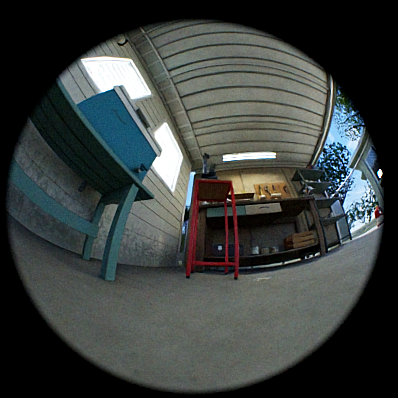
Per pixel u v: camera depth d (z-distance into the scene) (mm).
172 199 1610
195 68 662
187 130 1843
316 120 717
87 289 115
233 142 2001
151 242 1070
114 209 683
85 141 204
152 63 524
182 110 1453
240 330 88
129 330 64
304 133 1184
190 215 2191
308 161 1701
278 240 1413
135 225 883
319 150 1194
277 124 1254
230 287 417
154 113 1111
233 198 938
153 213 1162
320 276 170
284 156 1900
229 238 1731
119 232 337
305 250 1013
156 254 1119
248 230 1688
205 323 125
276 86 630
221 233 1819
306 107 643
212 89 1064
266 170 2155
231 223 1583
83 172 348
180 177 1942
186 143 2131
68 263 164
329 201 990
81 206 423
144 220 1003
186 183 2233
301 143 1433
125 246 734
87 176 376
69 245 302
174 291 330
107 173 366
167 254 1324
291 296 154
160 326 100
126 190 414
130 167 411
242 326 99
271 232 1524
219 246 1299
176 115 1551
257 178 2129
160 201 1303
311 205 949
